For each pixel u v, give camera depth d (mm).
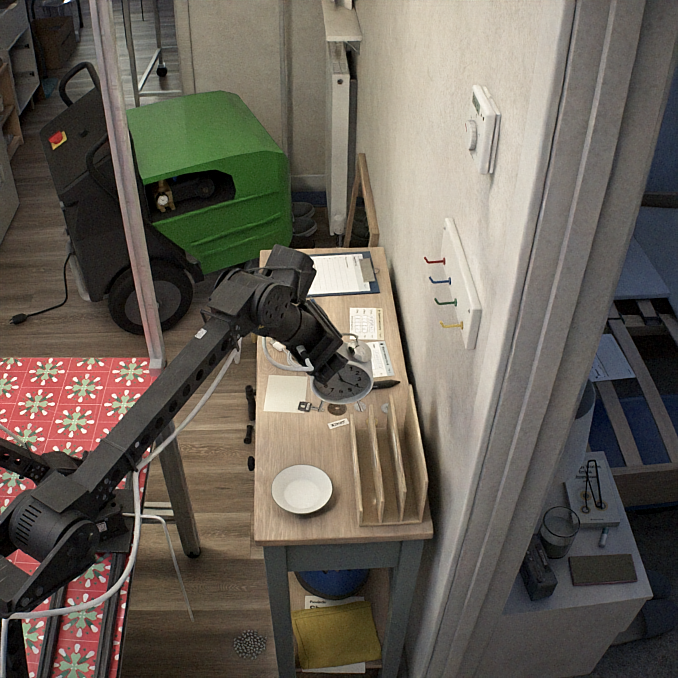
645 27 610
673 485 1985
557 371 893
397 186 1777
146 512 1989
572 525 1556
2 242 3303
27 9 4371
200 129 2626
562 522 1565
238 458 2416
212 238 2709
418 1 1372
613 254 779
